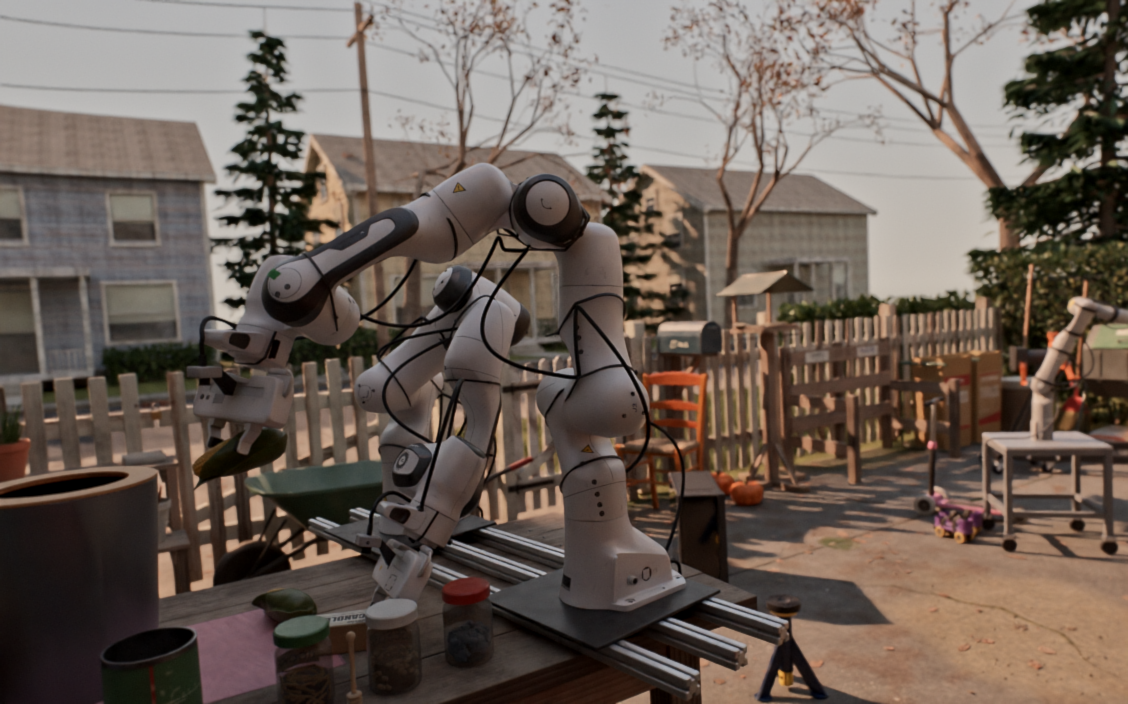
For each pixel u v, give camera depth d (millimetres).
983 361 6470
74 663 1072
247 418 1149
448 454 1288
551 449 4789
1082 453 3681
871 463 5930
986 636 2892
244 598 1479
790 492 5169
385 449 1733
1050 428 3848
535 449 4755
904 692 2521
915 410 6430
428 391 1774
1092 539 3919
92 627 1080
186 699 945
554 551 1568
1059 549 3794
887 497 4926
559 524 1857
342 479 3973
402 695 1066
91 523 1067
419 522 1244
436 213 1185
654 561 1291
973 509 4345
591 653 1144
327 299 1131
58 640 1060
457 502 1276
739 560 3873
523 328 1585
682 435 5206
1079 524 4046
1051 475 5264
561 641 1196
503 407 4598
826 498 4973
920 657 2755
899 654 2787
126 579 1114
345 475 3988
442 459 1287
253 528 3943
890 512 4588
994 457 5434
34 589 1042
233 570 3441
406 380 1671
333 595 1469
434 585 1479
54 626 1055
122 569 1107
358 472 4025
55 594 1051
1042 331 7315
